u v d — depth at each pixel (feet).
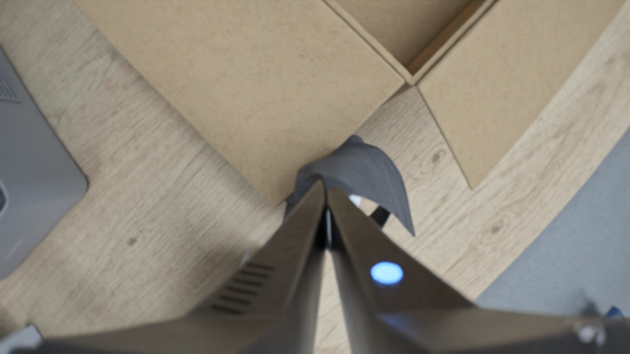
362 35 0.525
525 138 1.040
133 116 1.004
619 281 4.191
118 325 1.036
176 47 0.590
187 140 1.013
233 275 0.196
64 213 0.968
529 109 0.679
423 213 1.043
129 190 1.015
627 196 4.125
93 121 1.001
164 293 1.035
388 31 0.999
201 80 0.599
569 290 4.165
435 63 0.529
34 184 0.752
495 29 0.530
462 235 1.050
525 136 1.040
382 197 0.434
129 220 1.020
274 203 0.640
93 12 0.606
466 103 0.577
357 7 0.993
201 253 1.031
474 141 0.635
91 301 1.030
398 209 0.511
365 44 0.522
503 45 0.556
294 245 0.224
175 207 1.022
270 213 1.030
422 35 1.002
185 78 0.605
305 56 0.547
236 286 0.186
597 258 4.156
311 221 0.255
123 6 0.589
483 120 0.620
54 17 0.978
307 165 0.432
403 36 1.001
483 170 0.695
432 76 0.514
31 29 0.977
